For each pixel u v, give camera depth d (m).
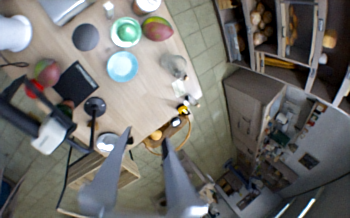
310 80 0.834
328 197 0.957
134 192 2.529
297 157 1.937
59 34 0.281
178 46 0.513
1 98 0.088
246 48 1.691
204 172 3.665
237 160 4.795
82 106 0.442
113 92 0.482
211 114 2.349
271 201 3.546
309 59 0.738
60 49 0.307
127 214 0.057
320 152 1.322
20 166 1.003
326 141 1.153
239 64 1.687
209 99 2.123
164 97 0.610
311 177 1.693
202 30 1.442
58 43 0.294
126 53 0.420
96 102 0.453
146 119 0.624
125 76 0.469
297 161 1.980
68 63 0.344
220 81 2.038
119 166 0.096
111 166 0.092
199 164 3.187
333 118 0.943
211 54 1.691
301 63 0.835
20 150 0.952
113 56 0.403
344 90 0.536
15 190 0.739
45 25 0.239
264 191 3.941
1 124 0.706
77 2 0.209
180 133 2.202
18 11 0.156
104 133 0.548
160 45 0.477
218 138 2.948
